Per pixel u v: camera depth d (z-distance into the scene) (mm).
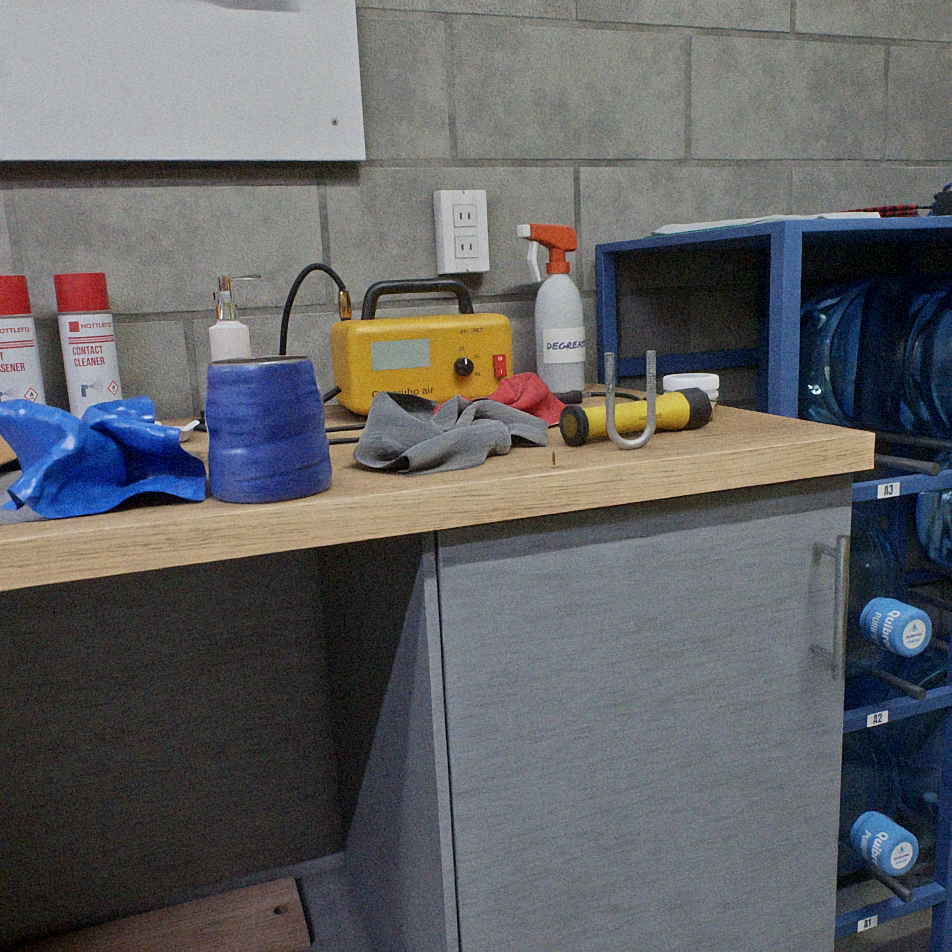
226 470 709
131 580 1260
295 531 707
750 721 926
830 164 1548
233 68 1170
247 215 1237
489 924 860
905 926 1415
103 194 1172
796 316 1025
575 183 1395
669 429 951
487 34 1306
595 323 1447
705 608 881
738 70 1454
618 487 800
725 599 887
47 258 1163
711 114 1452
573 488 785
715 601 884
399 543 846
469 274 1360
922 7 1554
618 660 857
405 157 1297
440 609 789
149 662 1289
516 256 1381
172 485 732
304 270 1159
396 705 942
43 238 1157
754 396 1578
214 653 1319
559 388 1322
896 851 1174
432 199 1321
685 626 877
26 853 1277
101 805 1301
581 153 1388
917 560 1780
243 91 1179
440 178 1320
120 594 1258
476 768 824
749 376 1567
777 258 1016
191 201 1209
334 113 1223
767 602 906
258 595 1326
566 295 1299
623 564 840
